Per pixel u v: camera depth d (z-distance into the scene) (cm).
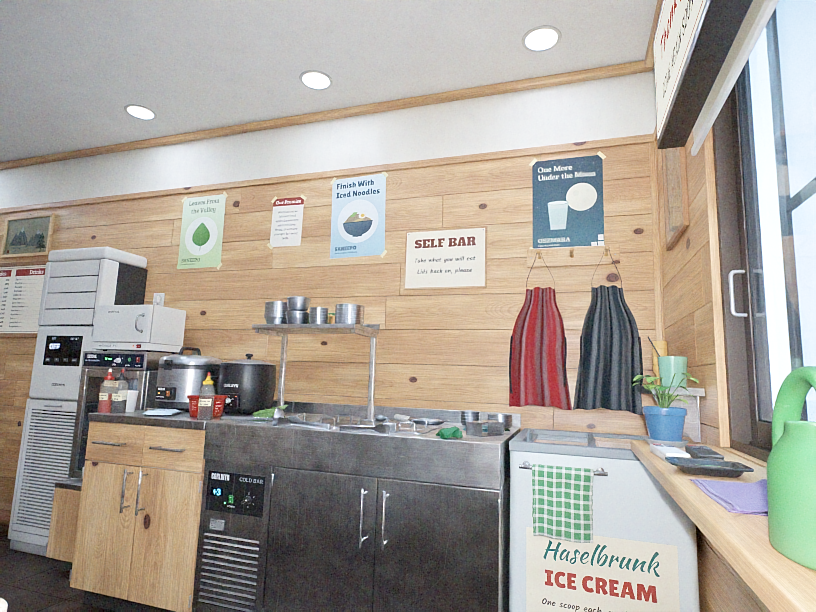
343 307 222.6
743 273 133.4
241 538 192.2
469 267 248.2
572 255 230.0
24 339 345.9
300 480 187.7
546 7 202.3
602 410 220.4
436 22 213.0
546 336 225.4
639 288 222.8
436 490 170.7
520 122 252.4
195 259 306.9
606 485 161.0
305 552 182.8
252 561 189.2
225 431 200.1
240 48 234.5
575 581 159.8
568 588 160.2
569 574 160.7
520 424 228.7
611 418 218.8
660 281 218.1
